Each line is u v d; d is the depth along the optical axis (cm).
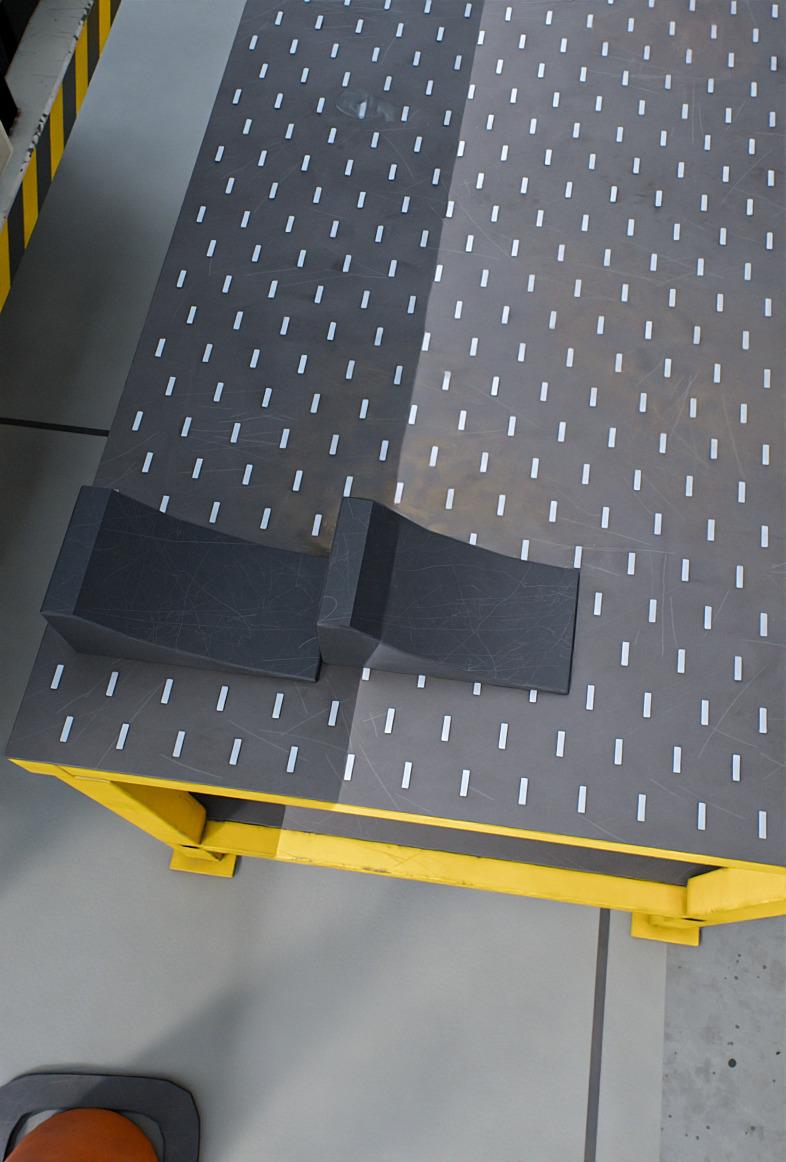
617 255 101.8
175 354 96.8
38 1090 134.2
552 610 84.5
